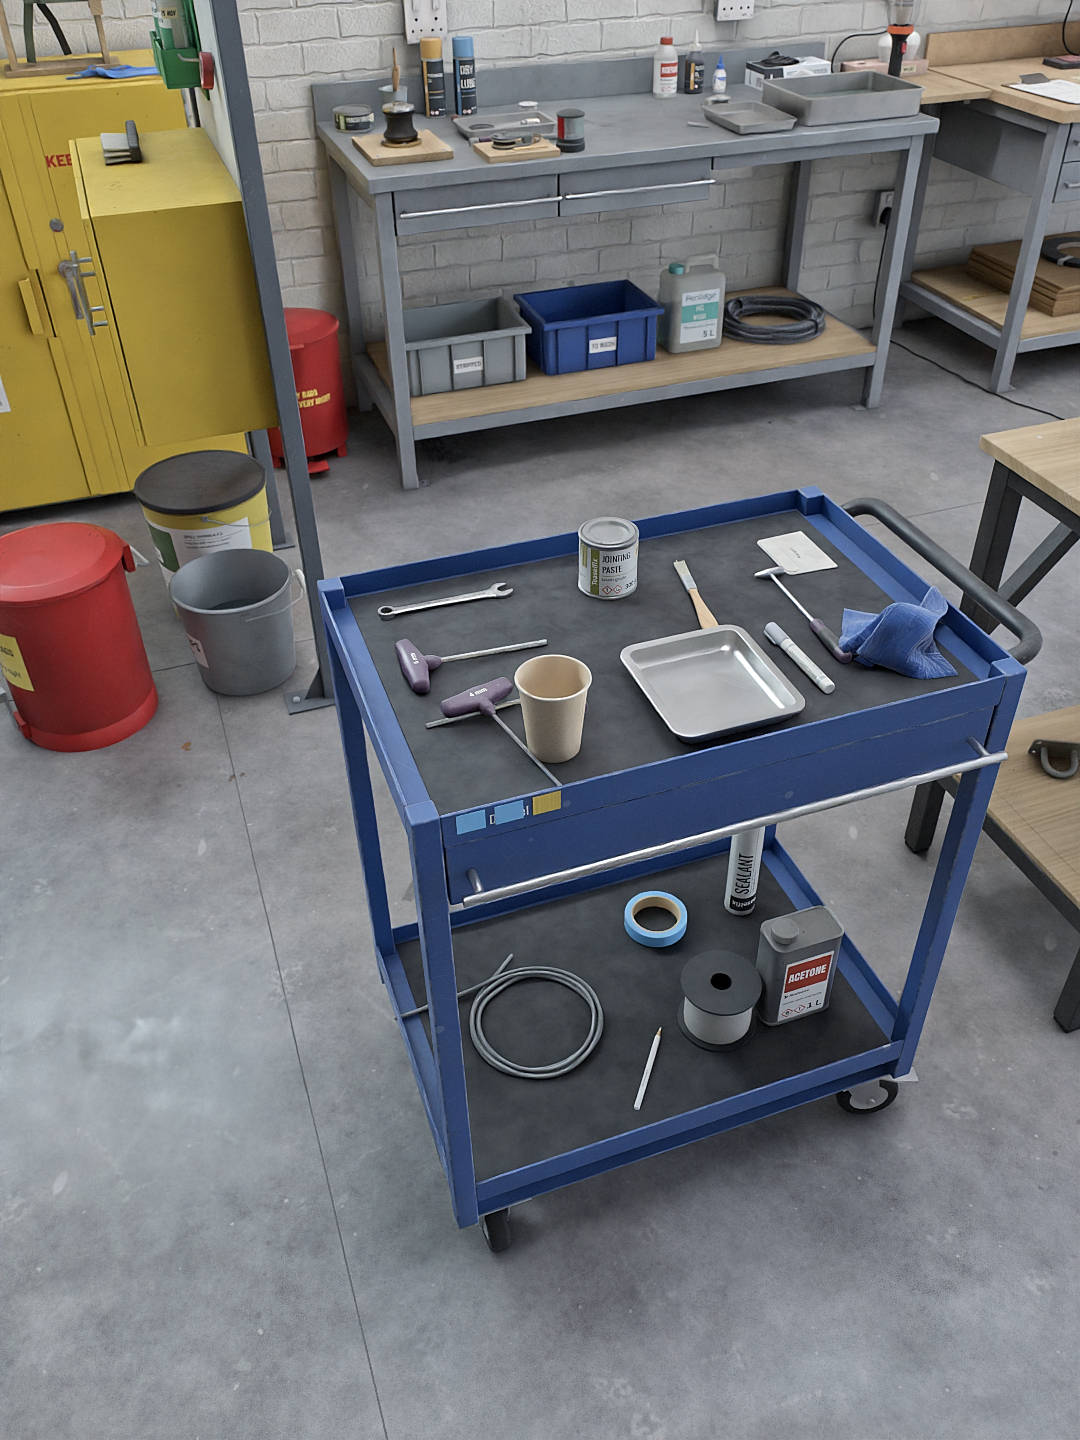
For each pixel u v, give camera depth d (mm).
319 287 3817
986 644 1398
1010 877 2319
